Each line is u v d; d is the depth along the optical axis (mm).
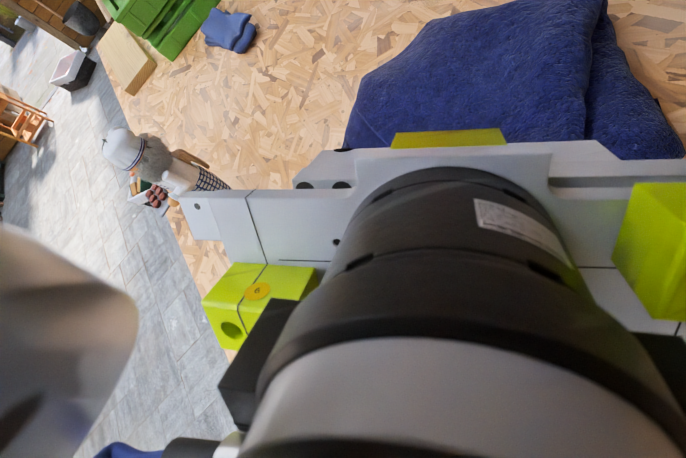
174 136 469
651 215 64
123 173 2537
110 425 1749
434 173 76
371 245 59
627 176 79
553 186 84
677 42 210
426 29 292
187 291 1782
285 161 346
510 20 242
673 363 50
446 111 260
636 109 183
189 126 458
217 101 444
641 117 180
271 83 399
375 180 85
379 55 329
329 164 114
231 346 103
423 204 64
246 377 58
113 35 674
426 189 69
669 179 77
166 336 1753
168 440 1532
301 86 371
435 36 278
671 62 208
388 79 289
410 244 54
